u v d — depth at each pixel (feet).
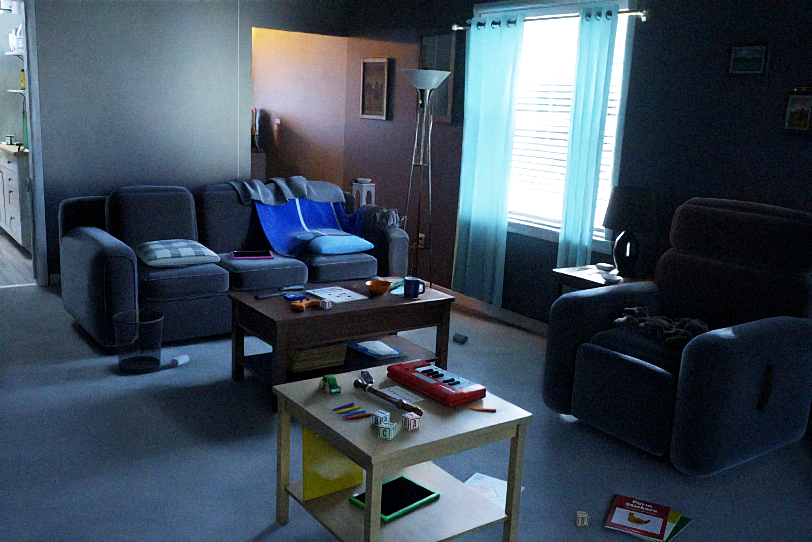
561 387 11.673
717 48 12.882
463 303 18.877
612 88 14.829
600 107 14.685
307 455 8.317
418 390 8.465
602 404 11.010
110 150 19.081
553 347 11.684
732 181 12.860
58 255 18.864
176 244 14.910
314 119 24.253
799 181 11.947
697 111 13.283
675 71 13.570
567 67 15.682
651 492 9.943
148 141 19.576
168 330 14.411
